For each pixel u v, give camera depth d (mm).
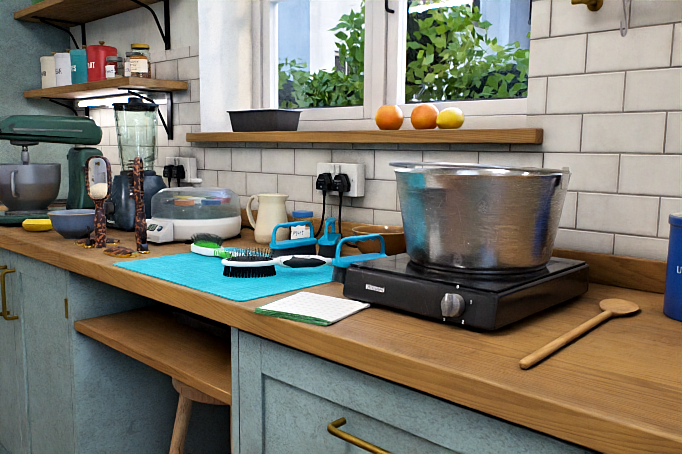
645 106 1132
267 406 1028
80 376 1566
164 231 1608
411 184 999
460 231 957
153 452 1744
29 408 1820
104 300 1593
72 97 2547
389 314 973
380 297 993
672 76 1097
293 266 1241
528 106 1289
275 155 1857
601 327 914
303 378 948
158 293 1191
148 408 1718
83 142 2095
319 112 2044
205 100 2116
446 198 954
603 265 1193
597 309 1015
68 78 2467
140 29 2327
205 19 2085
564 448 663
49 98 2553
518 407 676
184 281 1184
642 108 1136
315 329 894
